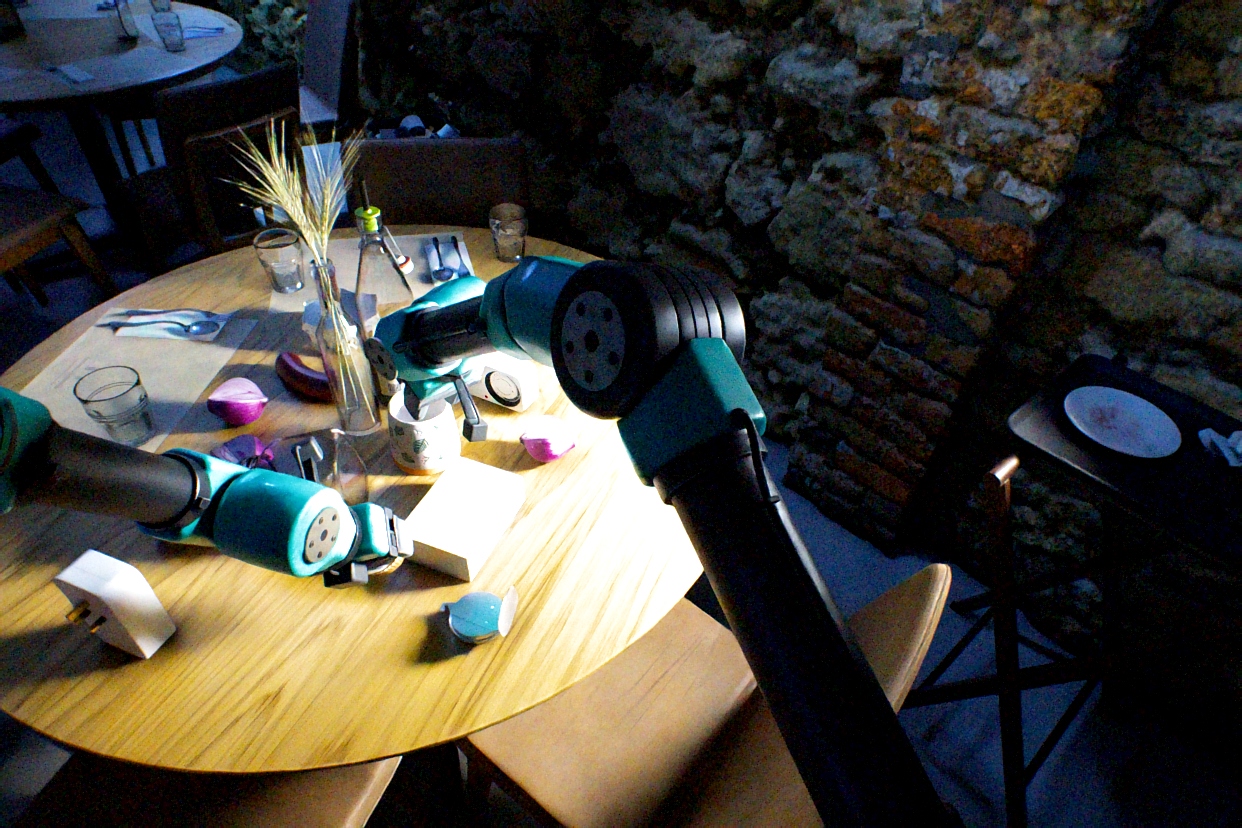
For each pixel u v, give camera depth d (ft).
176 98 6.177
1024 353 5.052
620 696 3.743
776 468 7.163
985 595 5.722
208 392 3.809
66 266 9.103
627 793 3.392
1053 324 4.838
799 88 5.414
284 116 7.036
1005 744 4.308
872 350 5.624
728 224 6.804
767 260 6.551
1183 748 5.270
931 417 5.416
